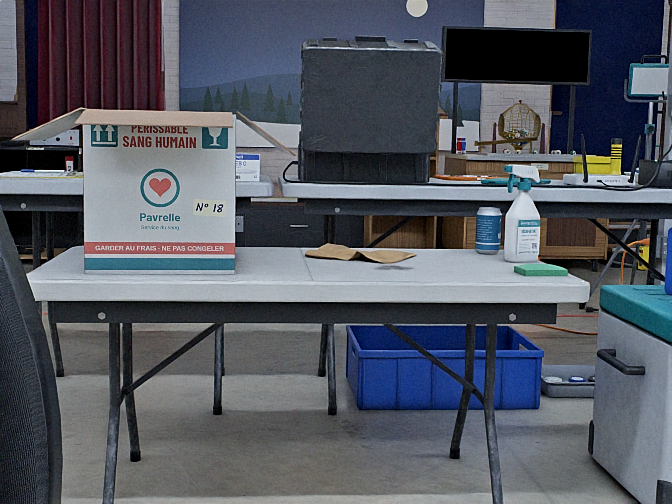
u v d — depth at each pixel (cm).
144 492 228.6
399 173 286.5
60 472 29.0
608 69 742.3
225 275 199.7
